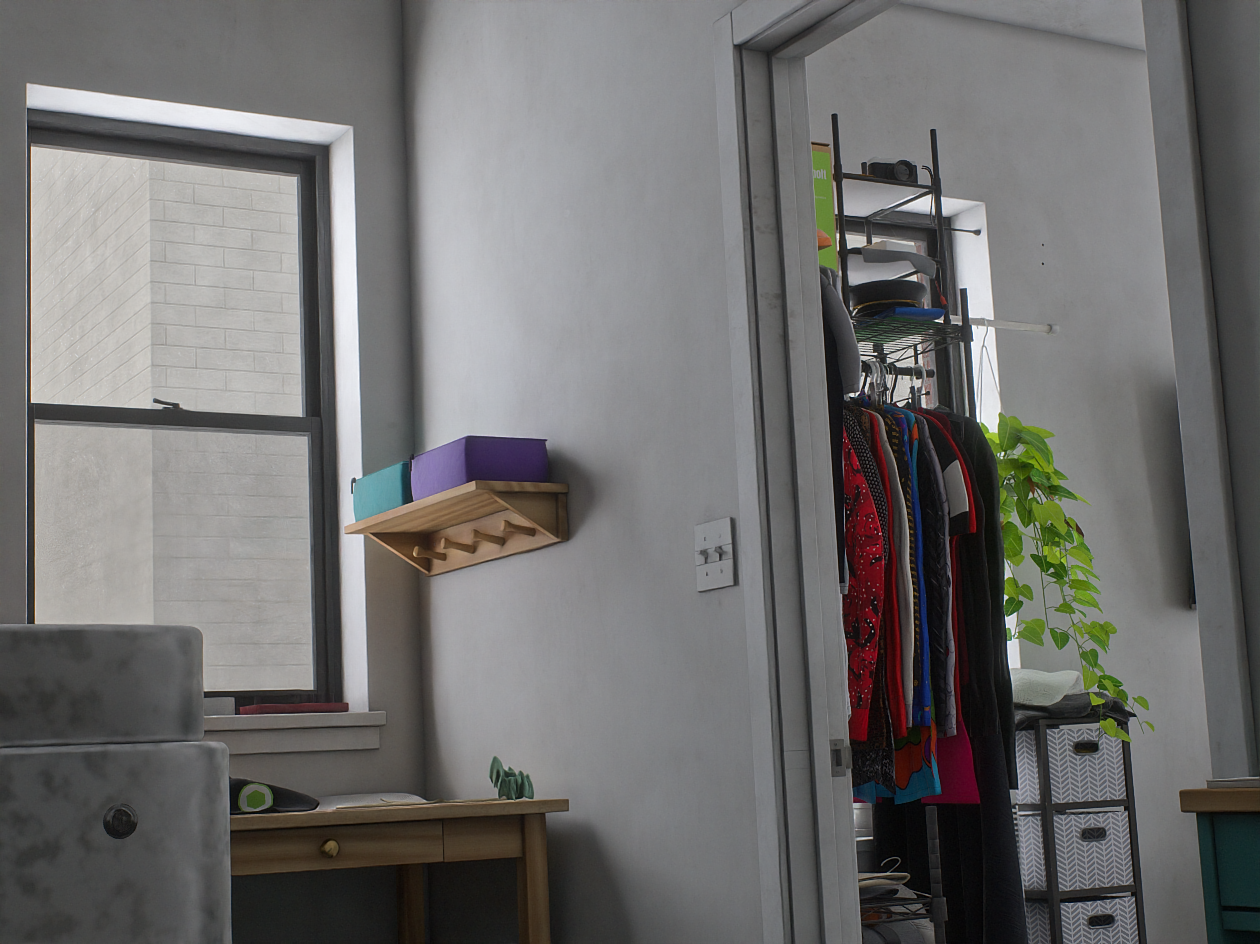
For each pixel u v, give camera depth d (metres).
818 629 3.197
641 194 3.600
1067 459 5.434
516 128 4.057
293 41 4.453
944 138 5.392
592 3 3.791
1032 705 4.889
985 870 4.469
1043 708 4.985
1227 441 2.360
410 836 3.583
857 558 4.371
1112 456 5.521
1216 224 2.388
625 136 3.660
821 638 3.197
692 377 3.423
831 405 4.193
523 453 3.809
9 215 4.067
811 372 3.287
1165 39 2.451
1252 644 2.316
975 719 4.544
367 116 4.517
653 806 3.484
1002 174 5.479
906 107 5.341
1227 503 2.341
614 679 3.621
